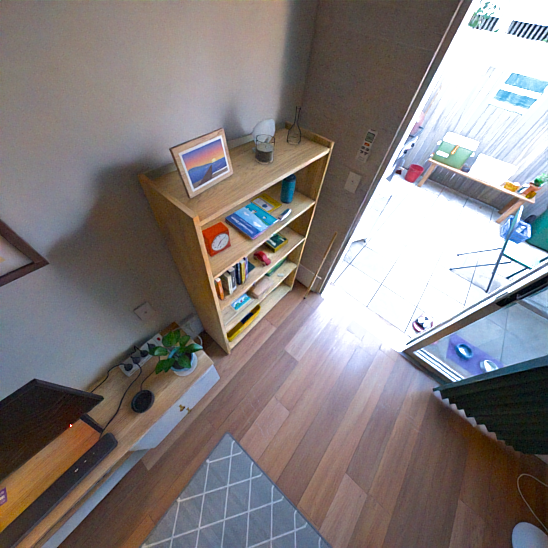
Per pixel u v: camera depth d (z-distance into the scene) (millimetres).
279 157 1003
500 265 2794
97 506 1242
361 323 2098
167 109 737
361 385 1770
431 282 2503
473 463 1540
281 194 1288
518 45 2613
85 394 945
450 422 1678
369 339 2013
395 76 933
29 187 588
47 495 885
